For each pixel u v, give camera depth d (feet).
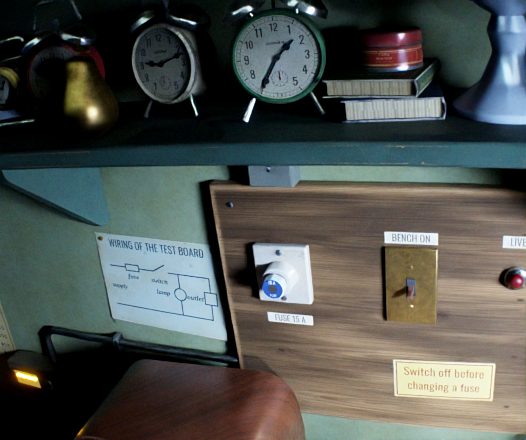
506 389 2.548
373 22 2.184
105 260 3.200
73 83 1.957
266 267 2.690
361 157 1.607
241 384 2.632
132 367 2.877
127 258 3.132
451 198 2.288
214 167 2.711
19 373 3.751
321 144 1.635
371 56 1.855
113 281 3.242
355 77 1.809
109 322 3.409
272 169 2.475
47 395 3.729
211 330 3.103
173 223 2.928
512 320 2.400
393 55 1.822
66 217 3.187
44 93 2.265
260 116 2.030
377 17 2.170
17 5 2.734
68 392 3.737
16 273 3.561
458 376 2.612
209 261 2.937
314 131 1.752
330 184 2.475
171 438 2.334
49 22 2.707
